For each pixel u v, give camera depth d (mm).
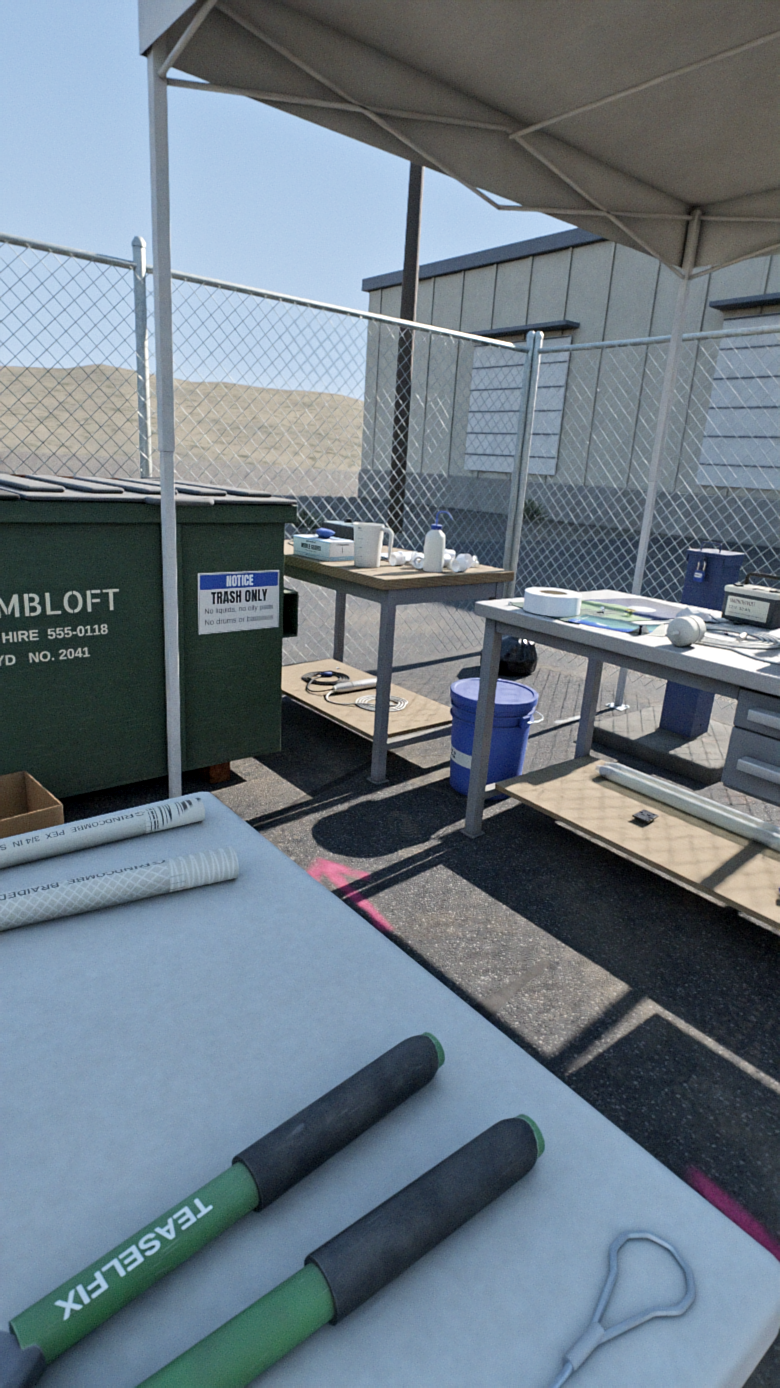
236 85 1935
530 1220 345
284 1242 329
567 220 2778
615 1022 1614
